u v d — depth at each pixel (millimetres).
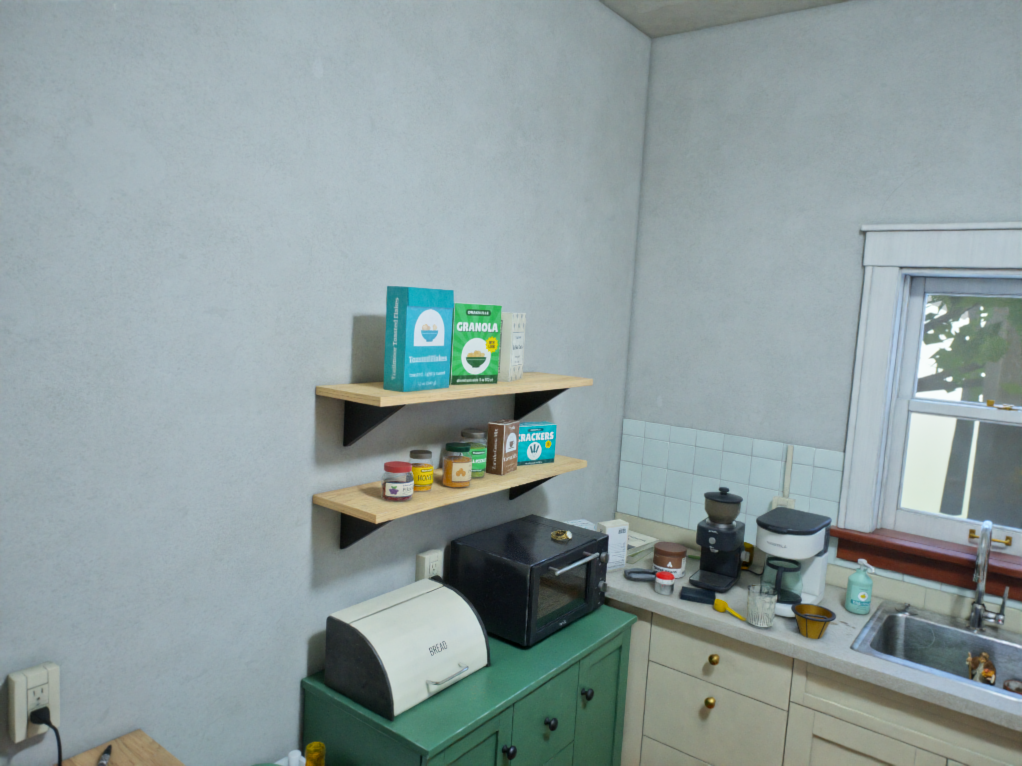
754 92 2655
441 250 2068
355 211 1809
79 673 1402
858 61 2443
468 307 1947
